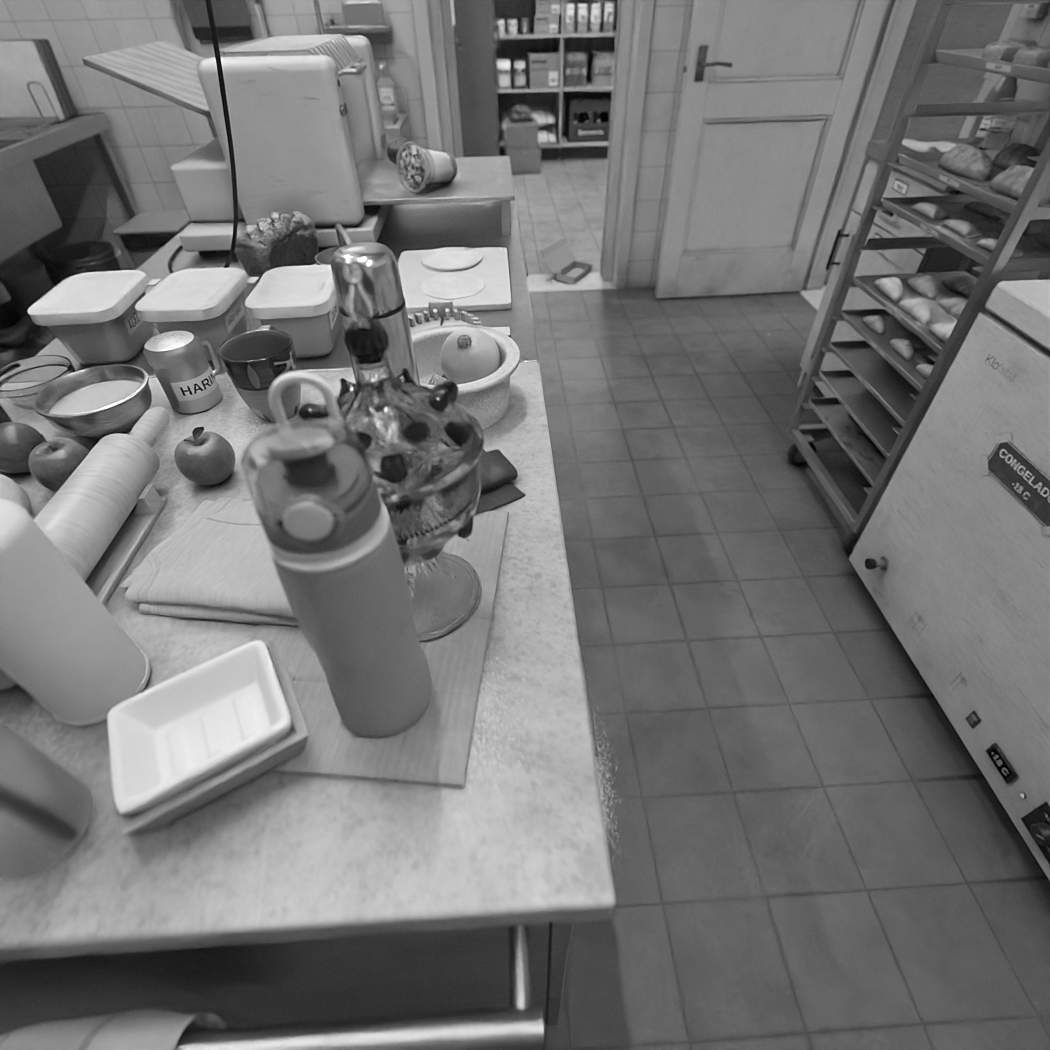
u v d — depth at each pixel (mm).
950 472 1286
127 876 388
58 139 2325
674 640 1569
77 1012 619
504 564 587
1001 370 1142
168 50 1290
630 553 1805
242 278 920
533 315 3071
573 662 502
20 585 375
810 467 2102
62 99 2462
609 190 3107
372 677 395
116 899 378
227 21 2428
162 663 508
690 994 1026
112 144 2722
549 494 664
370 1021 410
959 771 1301
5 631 383
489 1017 408
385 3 2439
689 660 1523
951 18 2574
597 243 3868
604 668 1509
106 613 451
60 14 2408
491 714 468
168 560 576
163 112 2650
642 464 2130
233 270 937
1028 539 1100
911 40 2564
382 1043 399
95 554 552
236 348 752
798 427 2021
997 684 1188
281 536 308
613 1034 989
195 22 2424
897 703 1424
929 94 2762
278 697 421
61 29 2440
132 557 598
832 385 1834
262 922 367
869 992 1025
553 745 449
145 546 614
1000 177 1238
